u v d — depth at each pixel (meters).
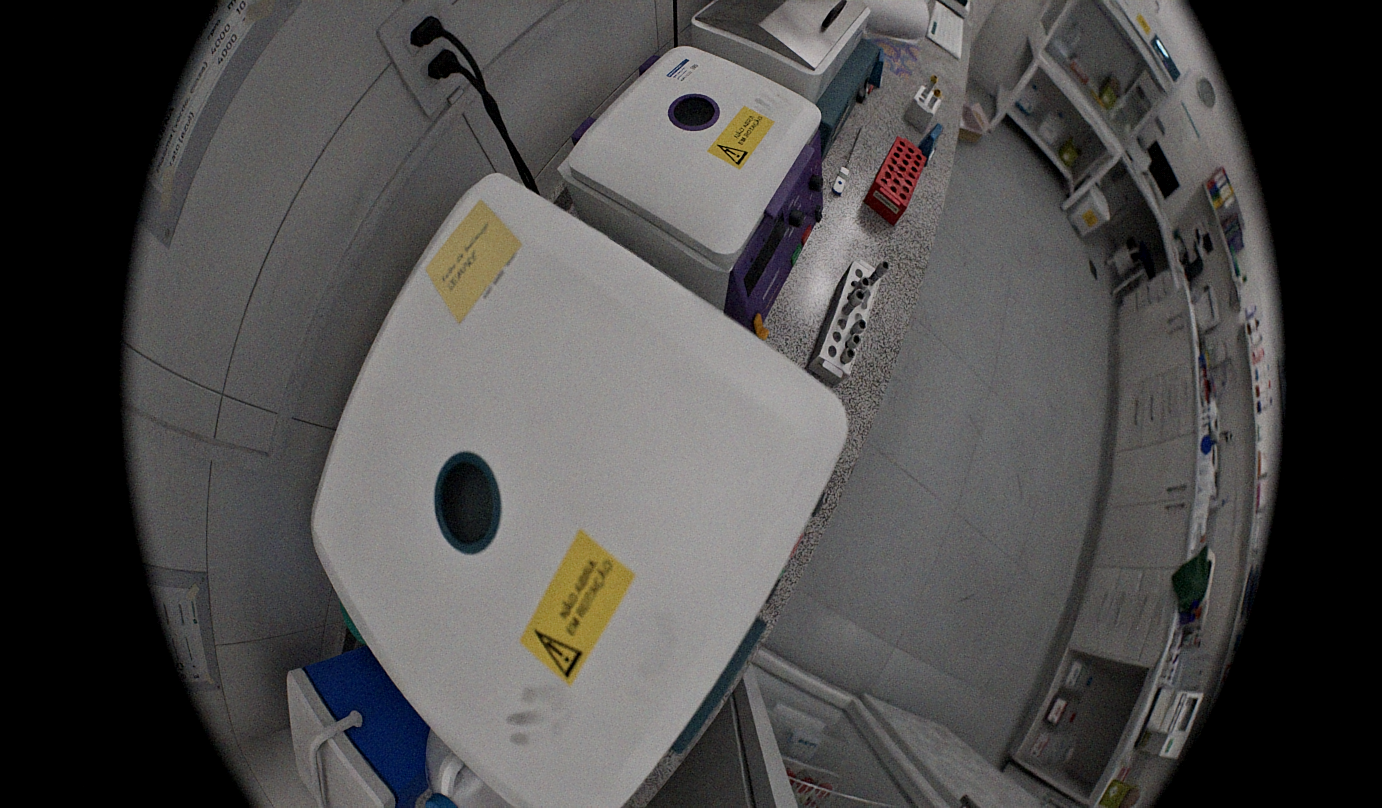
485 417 0.232
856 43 0.564
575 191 0.437
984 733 1.092
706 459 0.227
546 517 0.218
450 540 0.211
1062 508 1.354
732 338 0.248
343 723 0.200
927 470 1.409
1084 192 1.525
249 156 0.094
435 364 0.240
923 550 1.336
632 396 0.236
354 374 0.338
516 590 0.207
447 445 0.227
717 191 0.366
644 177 0.372
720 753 0.612
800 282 0.588
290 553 0.259
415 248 0.365
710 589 0.210
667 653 0.200
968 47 0.829
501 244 0.260
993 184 1.788
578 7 0.364
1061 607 1.224
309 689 0.191
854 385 0.554
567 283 0.253
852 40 0.515
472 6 0.243
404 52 0.203
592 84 0.501
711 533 0.217
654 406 0.234
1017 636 1.214
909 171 0.583
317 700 0.191
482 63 0.308
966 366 1.513
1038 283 1.643
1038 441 1.436
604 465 0.226
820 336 0.565
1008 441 1.437
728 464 0.226
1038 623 1.218
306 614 0.291
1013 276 1.639
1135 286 1.717
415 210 0.338
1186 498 0.552
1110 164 1.173
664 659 0.199
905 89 0.721
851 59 0.564
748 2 0.470
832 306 0.576
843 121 0.614
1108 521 1.176
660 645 0.201
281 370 0.216
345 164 0.215
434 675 0.187
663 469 0.226
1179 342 0.817
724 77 0.409
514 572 0.209
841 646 1.255
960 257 1.642
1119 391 1.401
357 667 0.316
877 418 1.455
